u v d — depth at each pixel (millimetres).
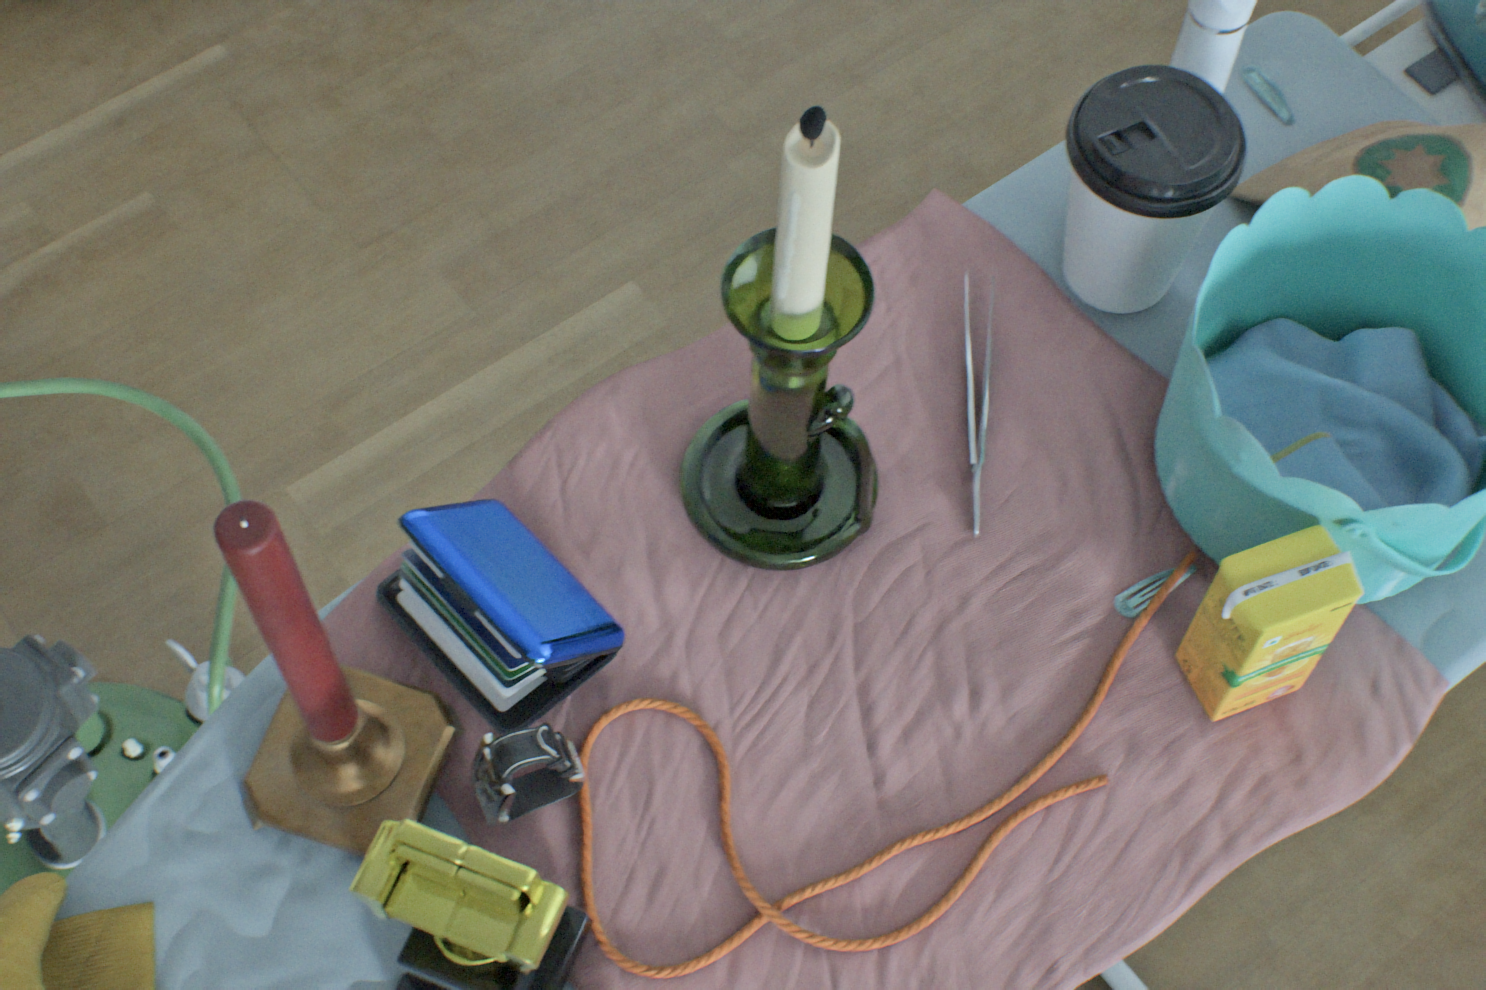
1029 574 1103
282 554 826
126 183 2297
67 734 1348
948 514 1119
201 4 2423
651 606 1087
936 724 1060
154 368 2183
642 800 1035
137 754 1578
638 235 2284
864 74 2403
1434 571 1051
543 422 2166
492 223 2286
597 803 1033
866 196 2319
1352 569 993
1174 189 1073
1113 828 1036
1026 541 1112
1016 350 1171
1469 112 1286
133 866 1012
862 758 1050
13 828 1390
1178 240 1118
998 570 1104
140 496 2110
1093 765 1052
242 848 1018
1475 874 1960
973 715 1063
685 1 2448
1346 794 1050
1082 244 1145
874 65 2410
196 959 991
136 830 1021
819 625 1085
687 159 2337
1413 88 1293
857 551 1107
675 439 1136
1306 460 1096
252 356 2194
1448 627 1097
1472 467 1109
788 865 1022
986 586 1099
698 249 2278
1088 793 1045
